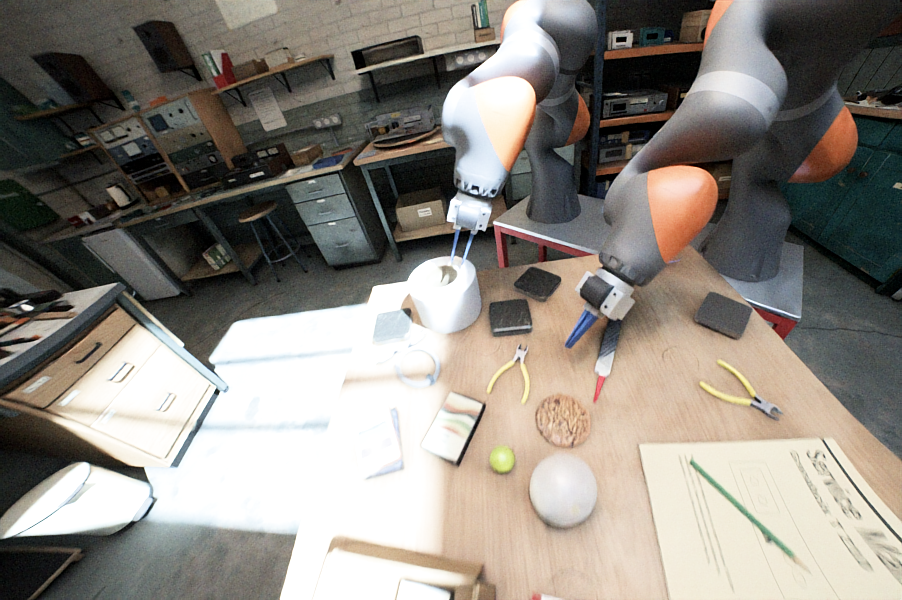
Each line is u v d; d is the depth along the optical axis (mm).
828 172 565
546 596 308
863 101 1373
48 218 2132
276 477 1211
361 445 462
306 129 2227
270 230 2811
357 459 476
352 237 2194
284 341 1892
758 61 350
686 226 409
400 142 1818
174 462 1274
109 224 2027
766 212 702
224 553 985
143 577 944
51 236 2139
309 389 1565
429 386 566
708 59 403
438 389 558
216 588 899
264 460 1279
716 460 377
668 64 1975
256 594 879
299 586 343
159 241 2415
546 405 487
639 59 1961
